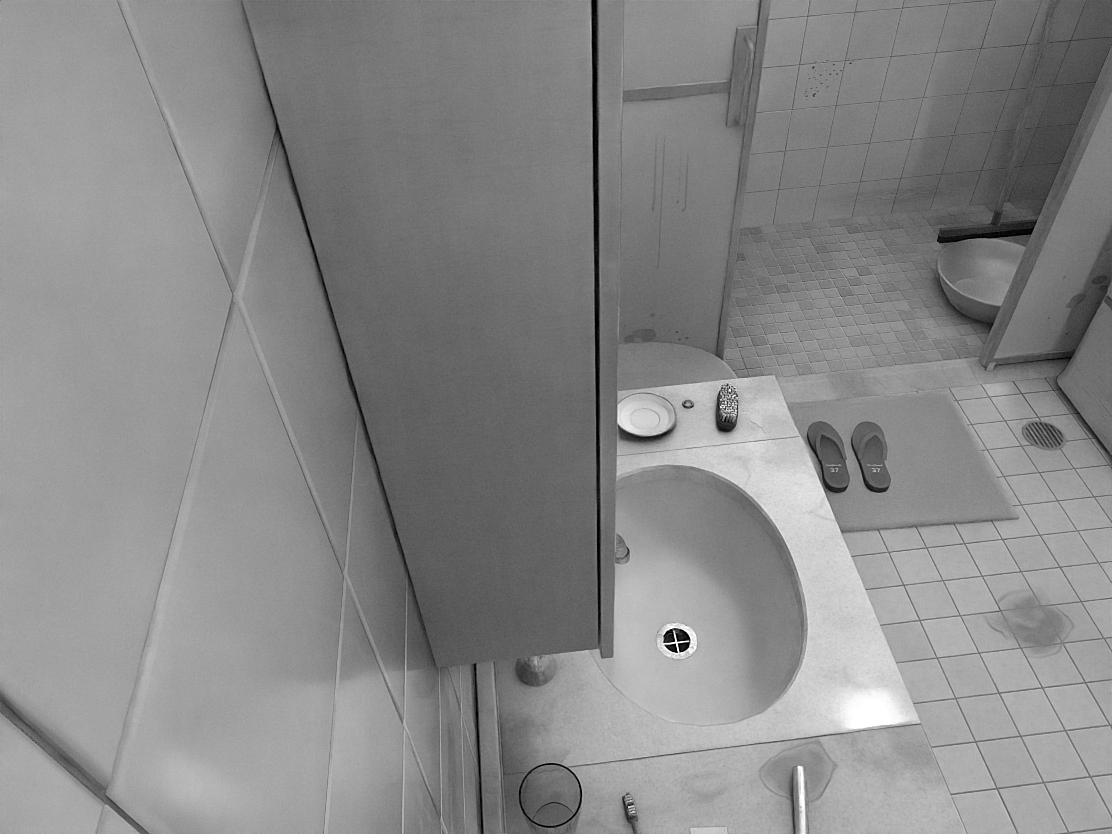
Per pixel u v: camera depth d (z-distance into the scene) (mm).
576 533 543
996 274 2904
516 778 985
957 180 3151
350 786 341
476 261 387
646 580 1348
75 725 148
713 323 2377
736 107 1915
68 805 143
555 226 378
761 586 1276
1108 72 1958
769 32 2684
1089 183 2171
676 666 1252
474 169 354
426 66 321
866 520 2243
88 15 182
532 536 540
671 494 1346
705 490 1324
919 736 999
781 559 1220
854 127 2952
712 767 984
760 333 2778
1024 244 3052
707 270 2242
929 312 2816
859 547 2192
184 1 243
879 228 3158
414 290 394
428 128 339
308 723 291
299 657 289
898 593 2094
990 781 1775
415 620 569
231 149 273
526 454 484
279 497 285
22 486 140
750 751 995
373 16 306
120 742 166
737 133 1968
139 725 171
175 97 228
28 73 155
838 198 3153
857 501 2288
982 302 2653
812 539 1198
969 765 1800
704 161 2011
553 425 469
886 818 938
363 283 389
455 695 771
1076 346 2596
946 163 3094
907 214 3214
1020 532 2203
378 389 436
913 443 2424
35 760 136
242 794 223
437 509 511
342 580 366
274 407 290
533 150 350
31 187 152
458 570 558
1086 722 1853
